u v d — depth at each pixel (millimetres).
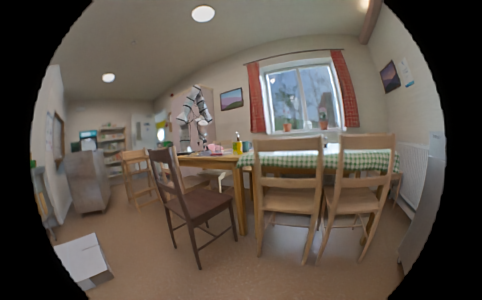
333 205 537
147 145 3570
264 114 1858
